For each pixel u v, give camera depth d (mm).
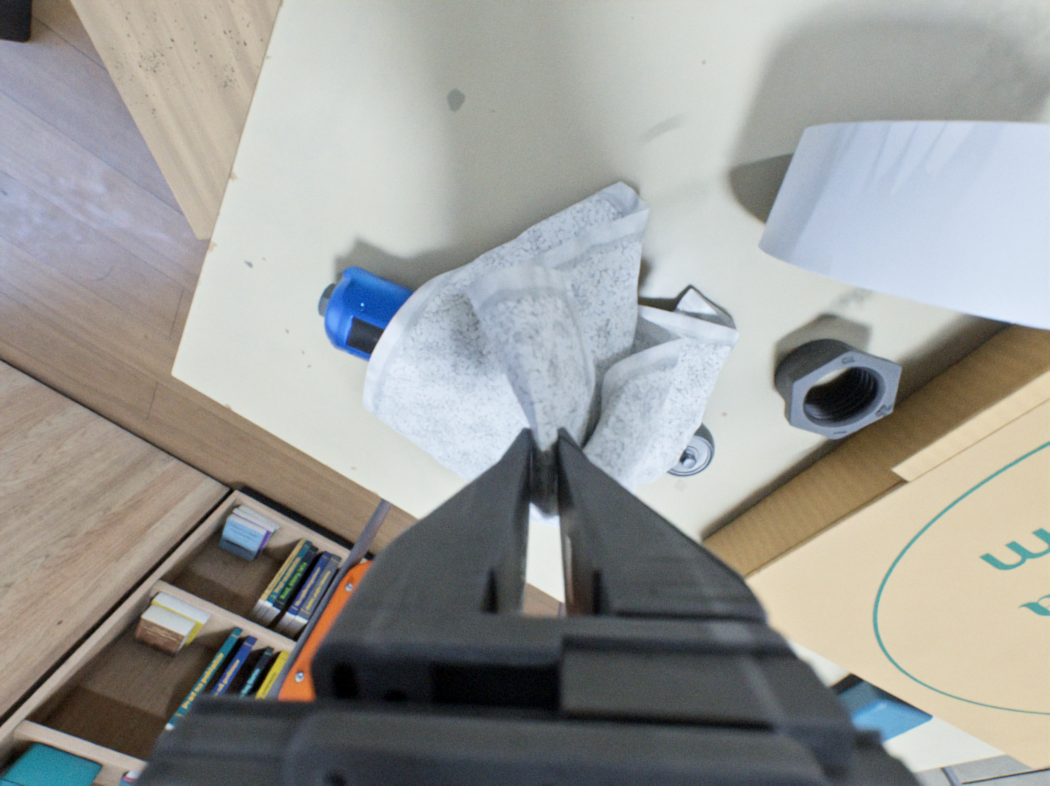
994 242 93
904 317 197
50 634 974
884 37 148
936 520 203
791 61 154
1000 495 192
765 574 238
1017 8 141
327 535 1501
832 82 156
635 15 153
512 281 114
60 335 1190
